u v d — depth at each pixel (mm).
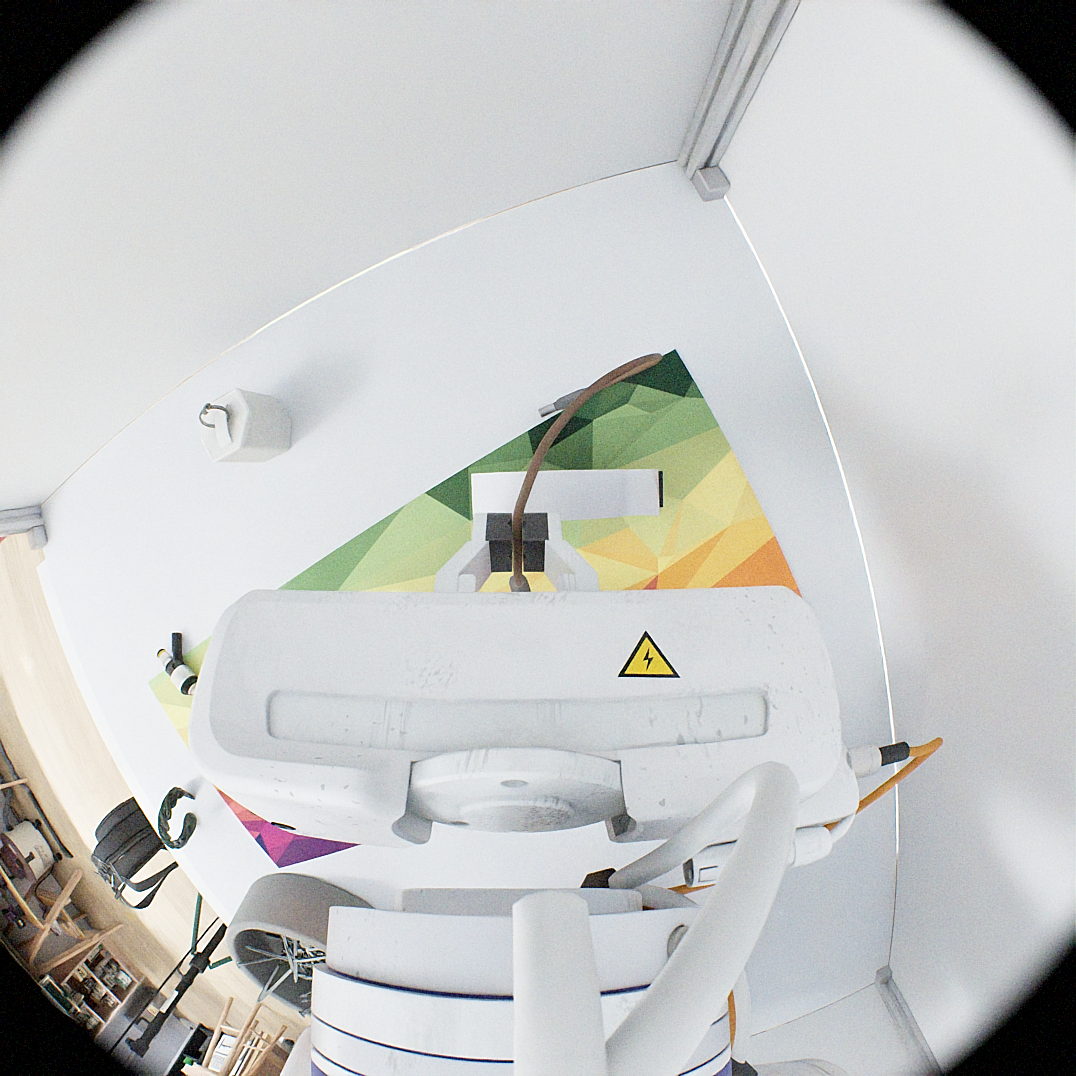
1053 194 70
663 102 217
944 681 246
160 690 360
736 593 162
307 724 130
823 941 367
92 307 182
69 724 1447
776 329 305
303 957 348
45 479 313
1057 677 140
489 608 157
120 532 346
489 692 137
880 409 241
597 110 215
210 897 400
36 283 133
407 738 129
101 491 343
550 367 316
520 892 89
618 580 328
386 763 118
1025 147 69
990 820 198
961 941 215
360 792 106
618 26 146
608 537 325
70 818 1543
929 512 226
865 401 253
